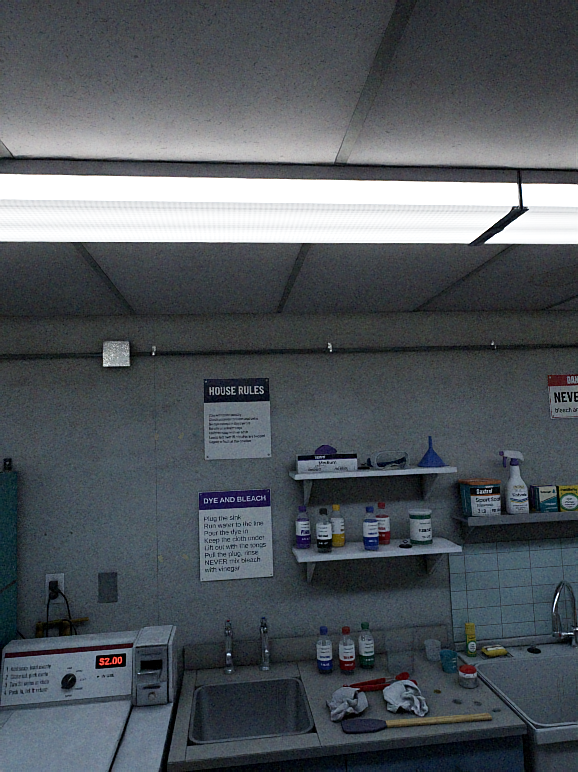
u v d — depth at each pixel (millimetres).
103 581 2103
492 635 2259
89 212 999
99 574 2104
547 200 1066
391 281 1853
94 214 1008
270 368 2258
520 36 698
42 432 2131
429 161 1020
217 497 2179
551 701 2116
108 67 727
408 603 2236
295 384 2264
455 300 2174
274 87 782
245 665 2126
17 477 2074
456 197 1045
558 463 2367
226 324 2253
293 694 1981
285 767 1573
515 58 740
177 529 2157
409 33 686
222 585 2158
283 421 2245
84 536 2115
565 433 2383
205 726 1934
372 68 746
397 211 1047
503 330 2393
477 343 2373
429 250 1539
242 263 1597
